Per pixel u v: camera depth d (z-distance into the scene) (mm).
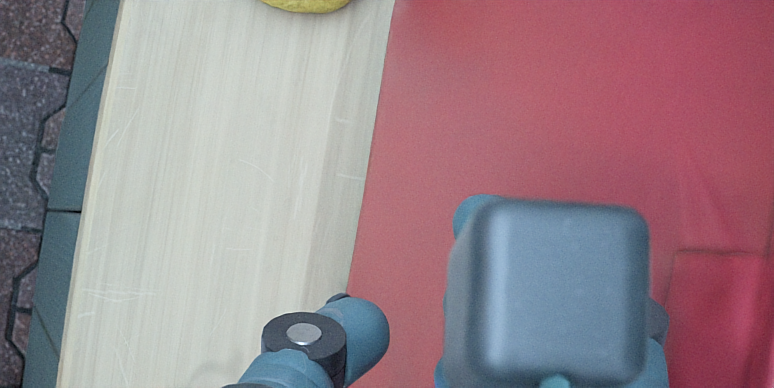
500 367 95
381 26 480
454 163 381
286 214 462
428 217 394
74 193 822
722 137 240
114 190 433
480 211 99
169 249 442
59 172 1059
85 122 840
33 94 1234
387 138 452
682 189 251
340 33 472
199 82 448
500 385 100
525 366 94
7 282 1218
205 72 449
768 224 220
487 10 379
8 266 1219
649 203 263
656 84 270
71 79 1169
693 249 243
